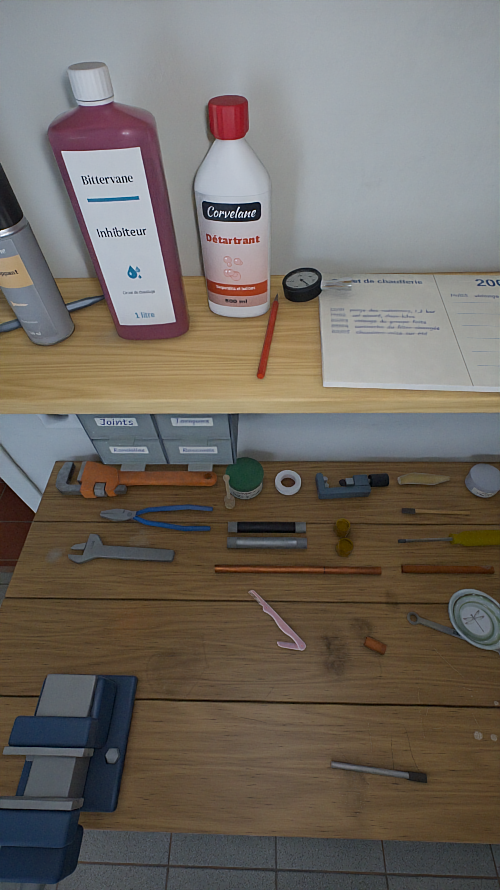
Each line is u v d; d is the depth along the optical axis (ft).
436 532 2.559
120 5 1.141
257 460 2.930
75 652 2.201
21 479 3.137
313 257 1.714
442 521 2.603
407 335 1.459
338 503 2.702
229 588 2.385
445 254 1.691
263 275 1.459
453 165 1.435
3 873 1.503
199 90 1.286
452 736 1.934
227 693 2.066
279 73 1.249
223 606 2.324
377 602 2.321
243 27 1.171
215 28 1.174
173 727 1.986
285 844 3.792
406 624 2.239
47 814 1.513
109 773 1.841
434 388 1.320
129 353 1.483
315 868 3.692
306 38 1.186
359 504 2.693
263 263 1.423
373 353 1.406
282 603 2.325
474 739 1.924
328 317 1.536
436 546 2.503
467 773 1.850
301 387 1.353
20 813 1.517
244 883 3.648
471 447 2.751
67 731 1.665
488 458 2.849
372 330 1.482
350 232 1.628
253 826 1.764
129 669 2.144
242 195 1.234
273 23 1.163
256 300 1.527
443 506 2.667
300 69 1.241
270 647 2.189
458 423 2.554
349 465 2.883
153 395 1.351
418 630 2.219
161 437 2.063
